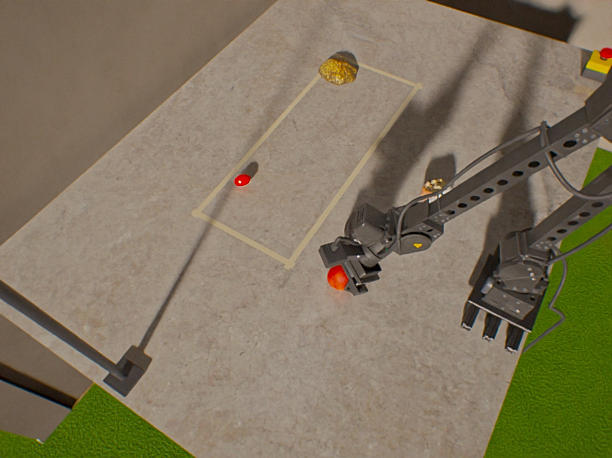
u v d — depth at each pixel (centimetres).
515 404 174.1
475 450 84.5
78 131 120.9
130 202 116.3
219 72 143.5
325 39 152.0
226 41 157.0
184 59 143.2
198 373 92.6
